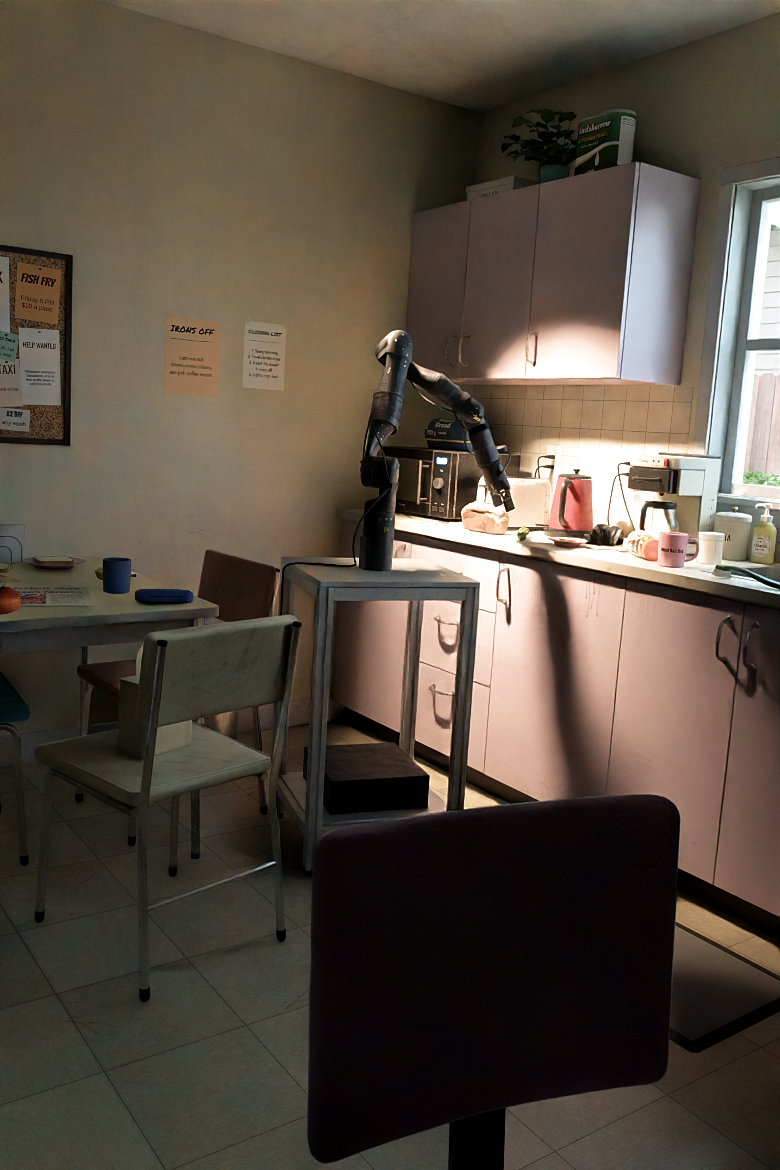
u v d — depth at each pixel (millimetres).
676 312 3396
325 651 2718
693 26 3252
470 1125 1026
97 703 3703
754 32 3181
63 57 3291
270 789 2416
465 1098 975
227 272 3732
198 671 2160
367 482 2906
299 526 4078
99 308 3484
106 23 3351
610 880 1014
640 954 1031
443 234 3988
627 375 3308
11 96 3220
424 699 3737
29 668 3539
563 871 997
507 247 3686
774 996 2332
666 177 3269
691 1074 2038
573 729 3111
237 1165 1717
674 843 1036
